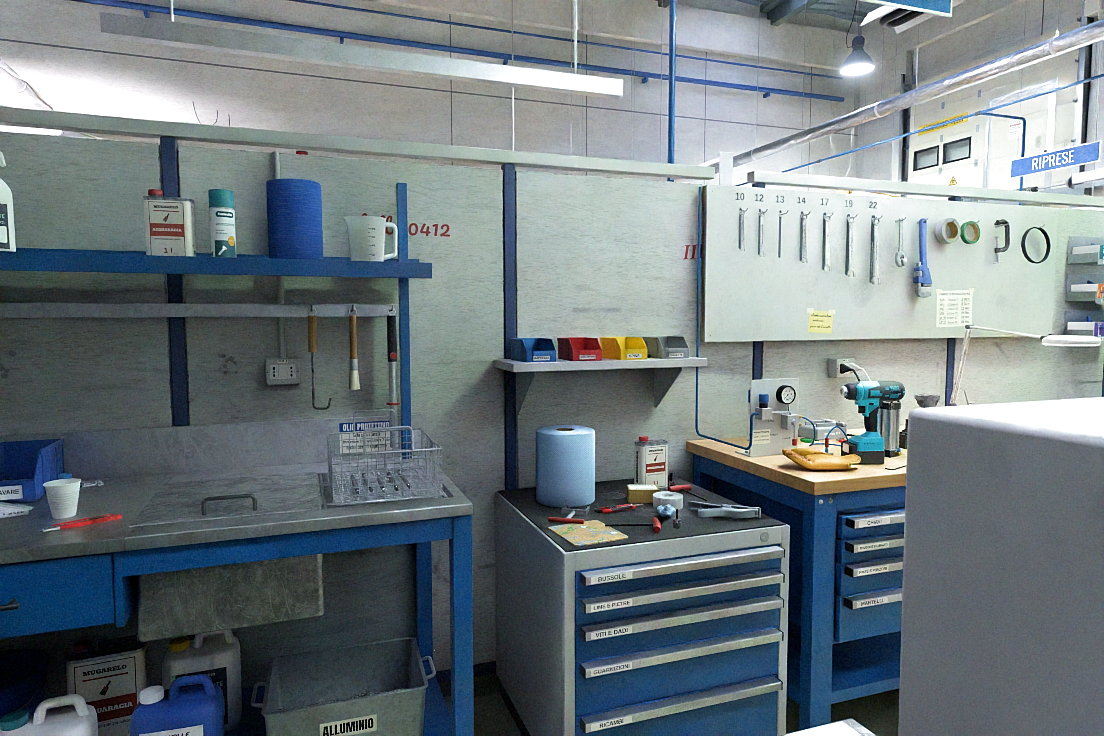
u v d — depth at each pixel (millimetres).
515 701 2316
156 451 2101
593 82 3541
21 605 1460
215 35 2950
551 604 1948
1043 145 10692
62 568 1480
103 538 1500
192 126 2088
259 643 2260
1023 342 3355
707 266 2679
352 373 2201
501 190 2429
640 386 2669
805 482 2106
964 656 364
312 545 1652
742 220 2697
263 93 10507
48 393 2016
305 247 2003
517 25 11757
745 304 2750
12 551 1438
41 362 2005
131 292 2069
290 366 2183
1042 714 327
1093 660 305
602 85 3559
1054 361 3436
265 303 2195
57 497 1637
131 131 2036
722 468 2557
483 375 2453
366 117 11032
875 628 2216
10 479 1901
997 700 348
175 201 1894
